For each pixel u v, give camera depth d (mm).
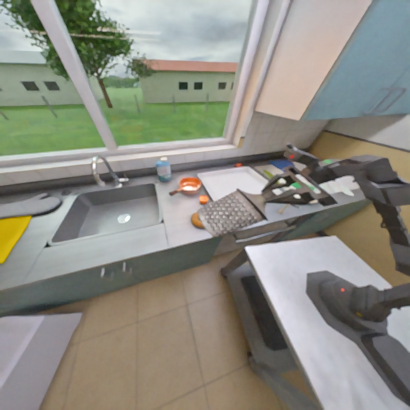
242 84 835
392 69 533
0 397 510
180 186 917
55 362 723
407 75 572
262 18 645
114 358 769
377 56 479
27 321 657
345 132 1051
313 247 651
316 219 924
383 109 687
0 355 574
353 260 602
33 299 638
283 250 639
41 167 821
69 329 811
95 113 753
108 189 899
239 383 704
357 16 407
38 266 515
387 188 242
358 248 1118
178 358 769
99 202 967
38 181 865
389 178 254
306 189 287
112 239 605
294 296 500
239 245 1098
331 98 560
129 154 975
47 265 518
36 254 552
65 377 719
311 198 288
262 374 605
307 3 511
